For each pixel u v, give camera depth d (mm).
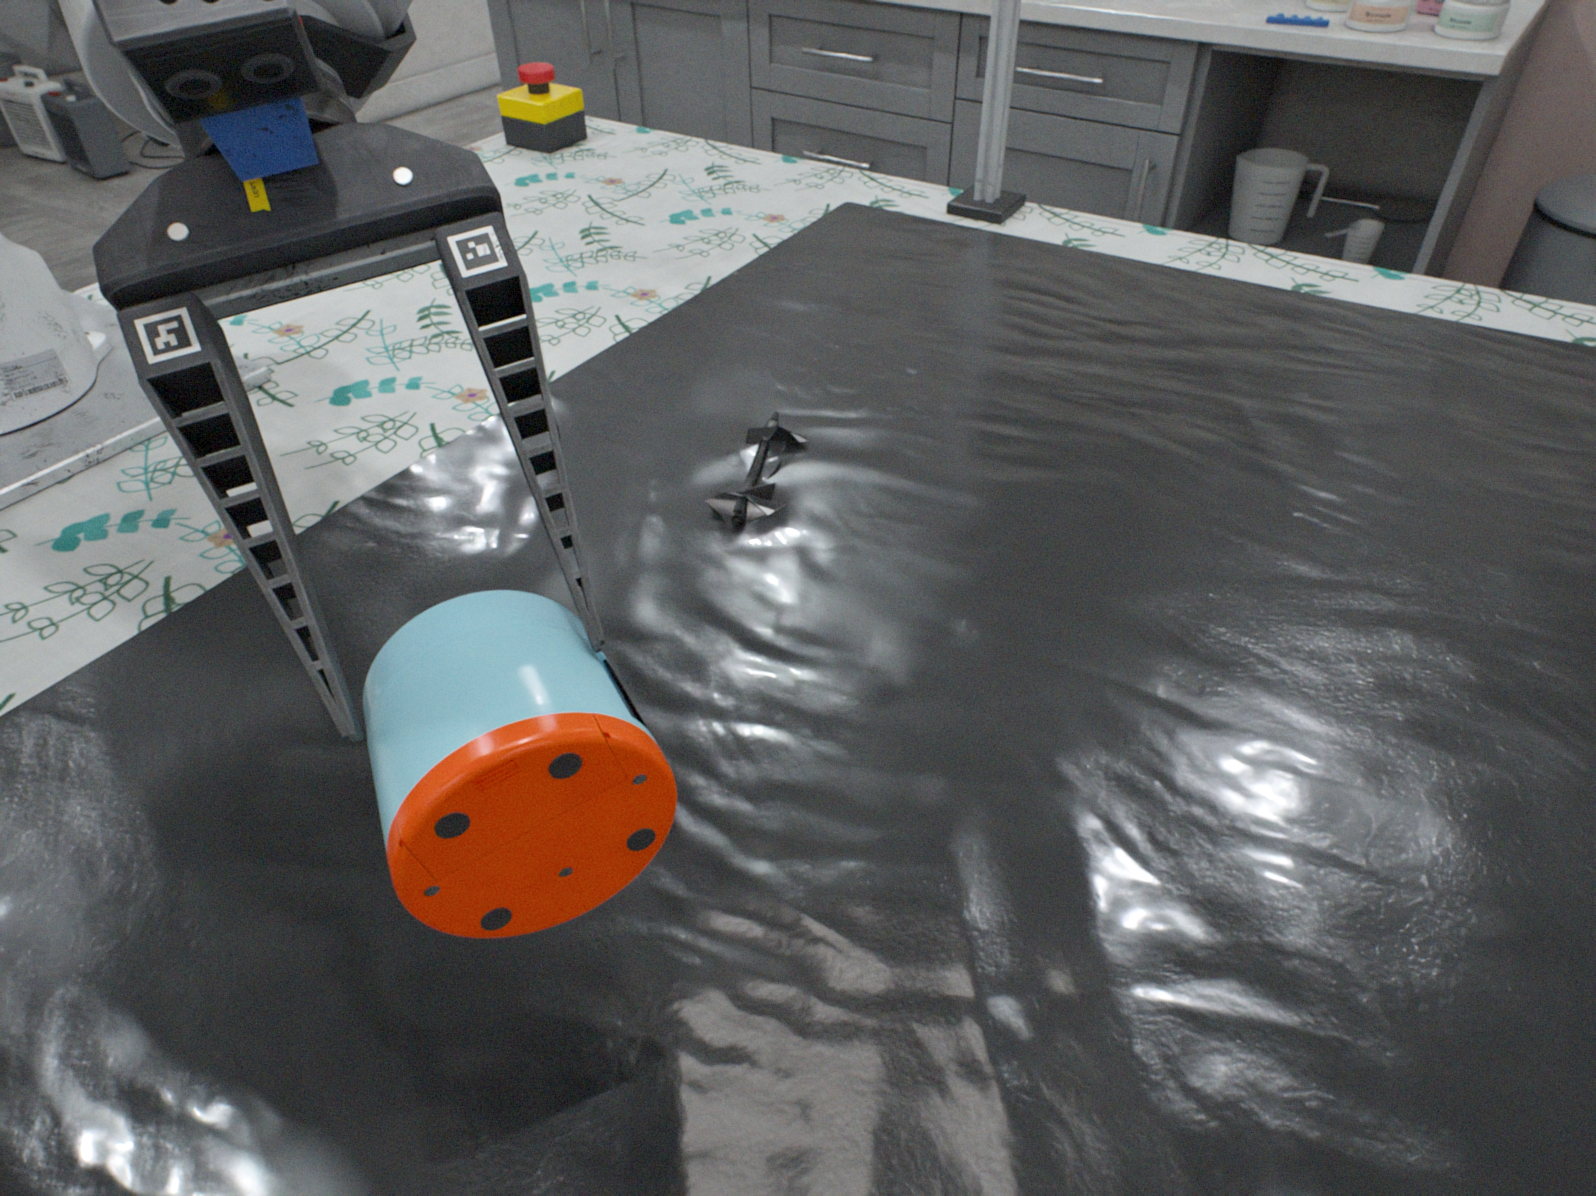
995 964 444
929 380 822
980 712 554
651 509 696
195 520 693
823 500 702
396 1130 397
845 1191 378
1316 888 471
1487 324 880
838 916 463
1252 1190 378
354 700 566
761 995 435
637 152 1240
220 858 490
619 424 778
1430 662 579
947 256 1002
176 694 571
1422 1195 377
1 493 700
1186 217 2111
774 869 481
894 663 583
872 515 688
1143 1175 382
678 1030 424
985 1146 390
